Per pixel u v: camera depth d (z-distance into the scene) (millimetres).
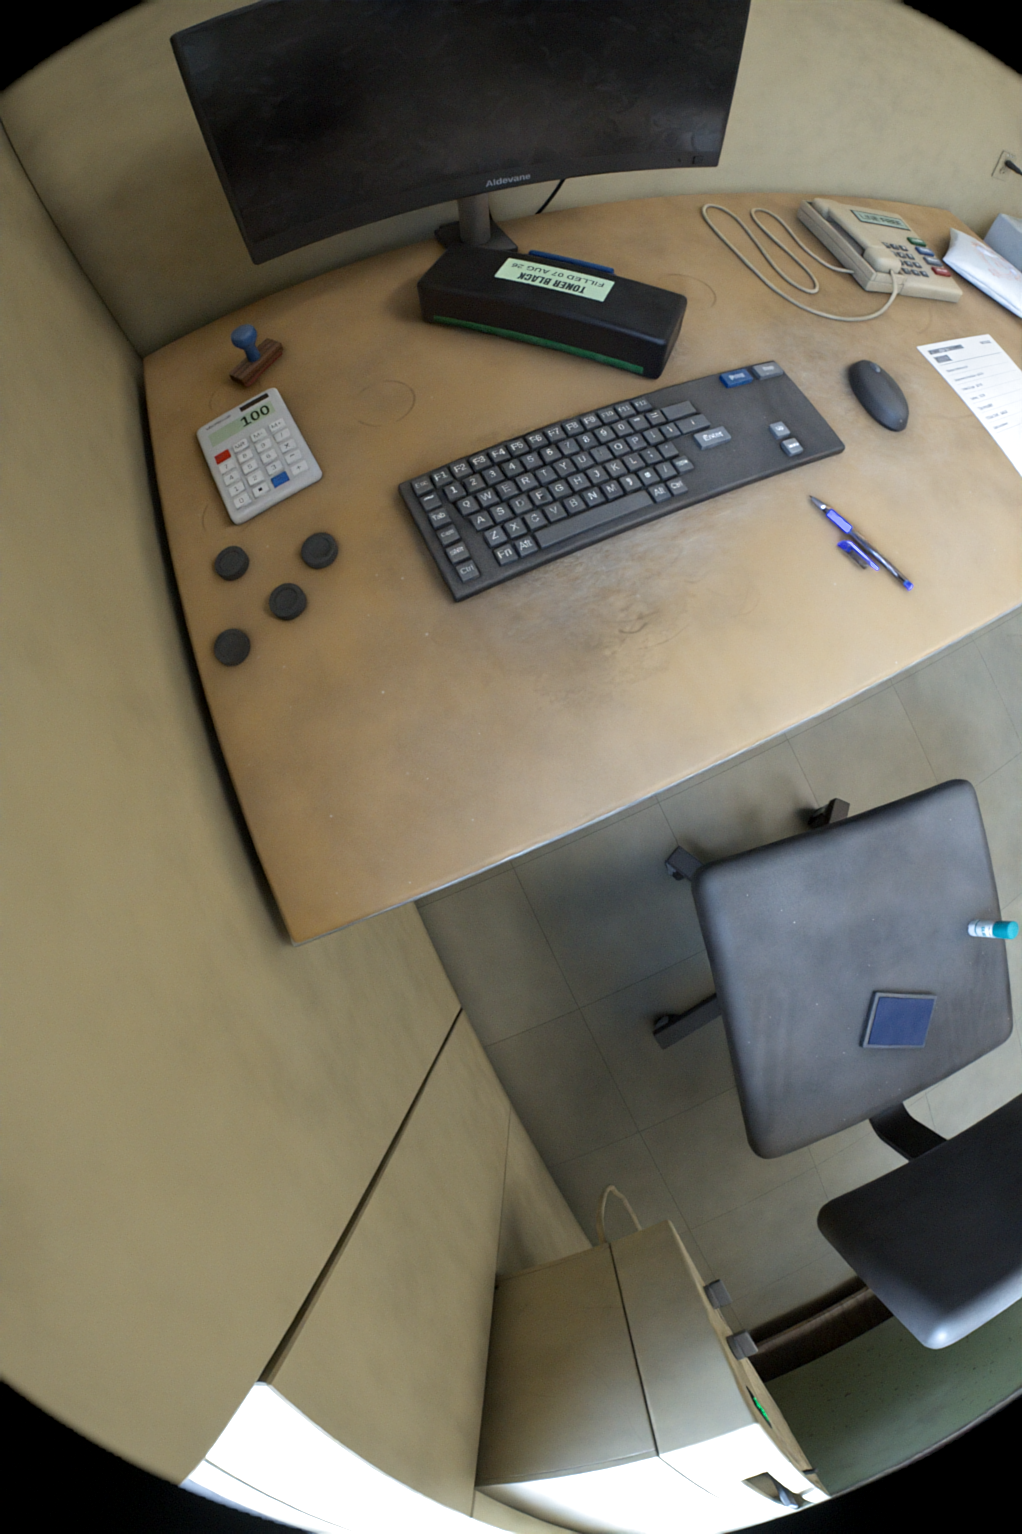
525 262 577
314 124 337
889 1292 354
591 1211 1089
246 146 330
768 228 690
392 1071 636
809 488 589
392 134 381
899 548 576
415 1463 169
